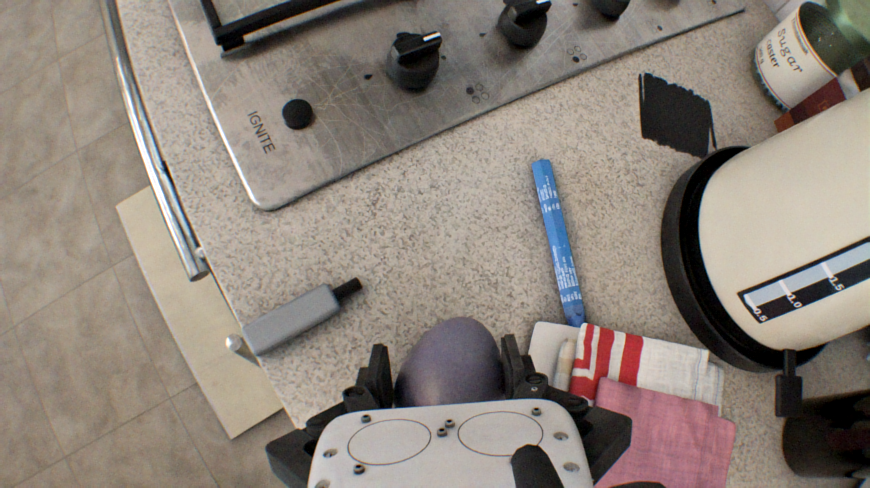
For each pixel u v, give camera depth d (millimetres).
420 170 358
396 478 165
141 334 1025
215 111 321
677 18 476
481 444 183
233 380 1051
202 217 304
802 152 294
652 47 460
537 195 378
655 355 350
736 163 362
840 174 263
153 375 1008
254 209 316
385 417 204
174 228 462
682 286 370
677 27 472
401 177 352
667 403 338
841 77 398
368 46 369
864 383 421
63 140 1077
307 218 325
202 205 307
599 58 428
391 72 355
